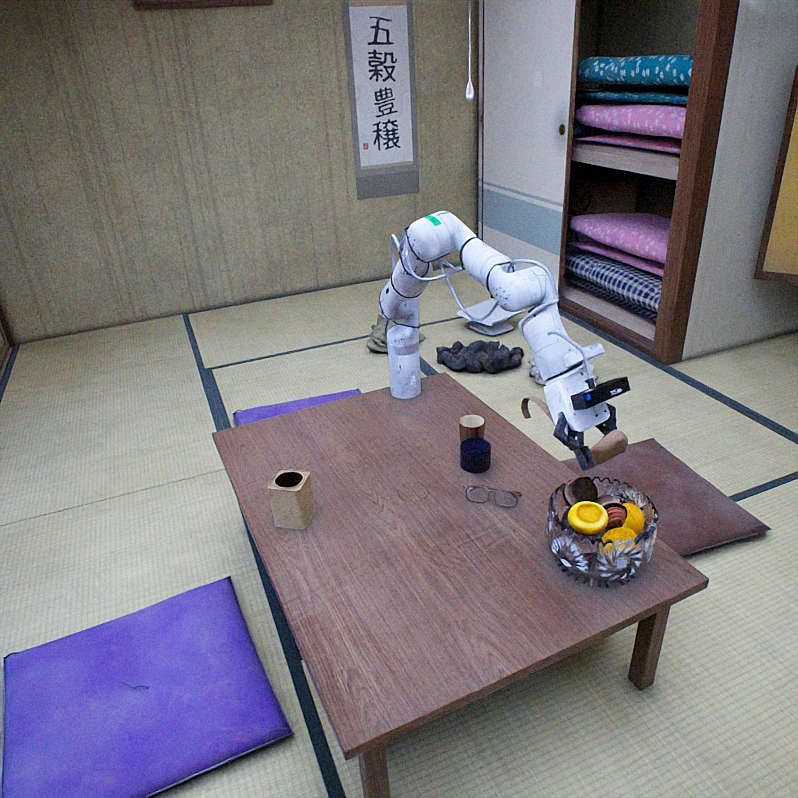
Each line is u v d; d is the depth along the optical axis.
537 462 1.567
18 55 2.840
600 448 1.077
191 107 3.203
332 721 0.978
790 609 1.527
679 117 2.598
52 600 1.686
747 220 2.547
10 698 1.369
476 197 4.022
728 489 1.954
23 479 2.209
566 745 1.260
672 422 2.318
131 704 1.343
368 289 3.832
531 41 3.107
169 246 3.450
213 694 1.347
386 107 3.569
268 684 1.393
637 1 3.517
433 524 1.381
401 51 3.469
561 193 3.169
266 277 3.730
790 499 1.894
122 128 3.126
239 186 3.456
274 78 3.291
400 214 3.878
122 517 1.992
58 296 3.342
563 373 1.142
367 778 1.056
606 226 3.178
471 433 1.588
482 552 1.296
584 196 3.791
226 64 3.179
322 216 3.701
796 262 2.475
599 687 1.372
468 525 1.372
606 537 1.190
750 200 2.507
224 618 1.536
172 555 1.823
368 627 1.139
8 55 2.826
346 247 3.838
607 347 2.922
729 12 2.108
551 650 1.073
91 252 3.313
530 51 3.134
